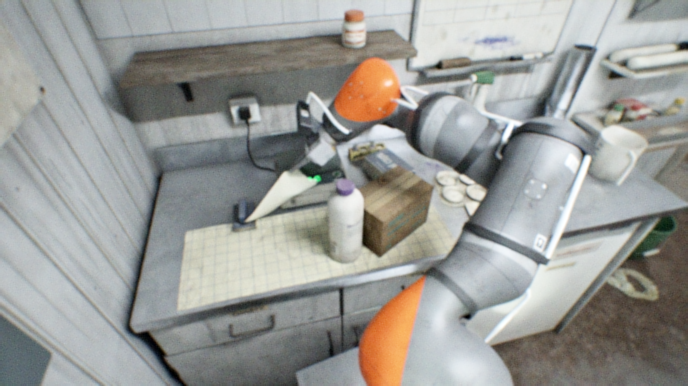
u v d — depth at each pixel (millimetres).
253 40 1019
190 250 954
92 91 864
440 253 937
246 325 934
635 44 1367
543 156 552
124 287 852
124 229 899
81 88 813
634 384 1528
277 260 925
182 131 1150
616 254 1310
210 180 1178
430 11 1074
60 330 601
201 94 1086
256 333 973
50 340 567
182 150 1180
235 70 869
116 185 903
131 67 882
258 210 962
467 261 553
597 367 1583
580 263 1264
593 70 1401
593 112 1533
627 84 1496
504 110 1405
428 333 506
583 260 1254
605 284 1905
